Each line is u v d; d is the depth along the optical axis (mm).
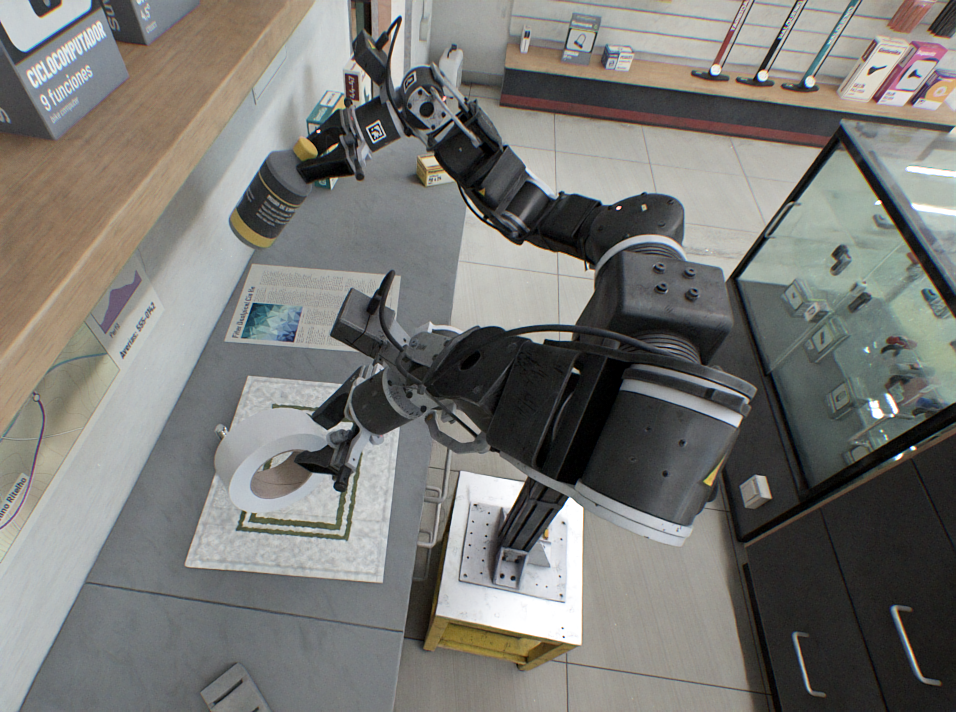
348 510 683
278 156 679
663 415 221
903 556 1028
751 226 2703
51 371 516
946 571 941
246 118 867
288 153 680
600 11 3020
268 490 542
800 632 1243
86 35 292
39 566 541
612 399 268
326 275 946
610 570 1599
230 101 346
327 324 877
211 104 323
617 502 228
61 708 541
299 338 855
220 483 694
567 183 2826
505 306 2241
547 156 2974
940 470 979
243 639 590
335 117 689
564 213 655
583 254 644
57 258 231
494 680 1403
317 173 691
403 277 957
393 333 395
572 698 1390
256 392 783
